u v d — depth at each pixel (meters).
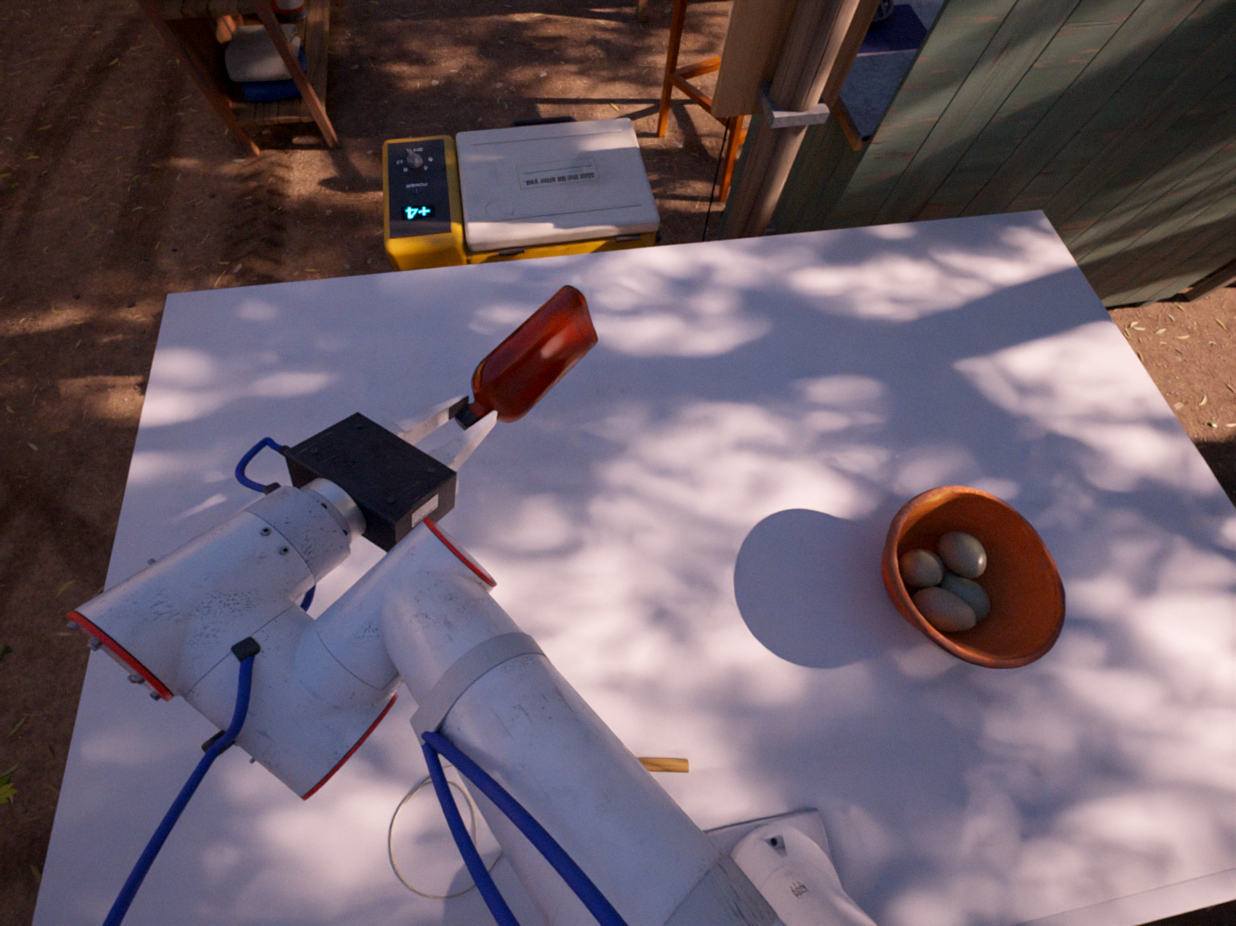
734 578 0.752
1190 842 0.647
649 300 0.943
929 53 0.814
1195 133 1.098
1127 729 0.695
